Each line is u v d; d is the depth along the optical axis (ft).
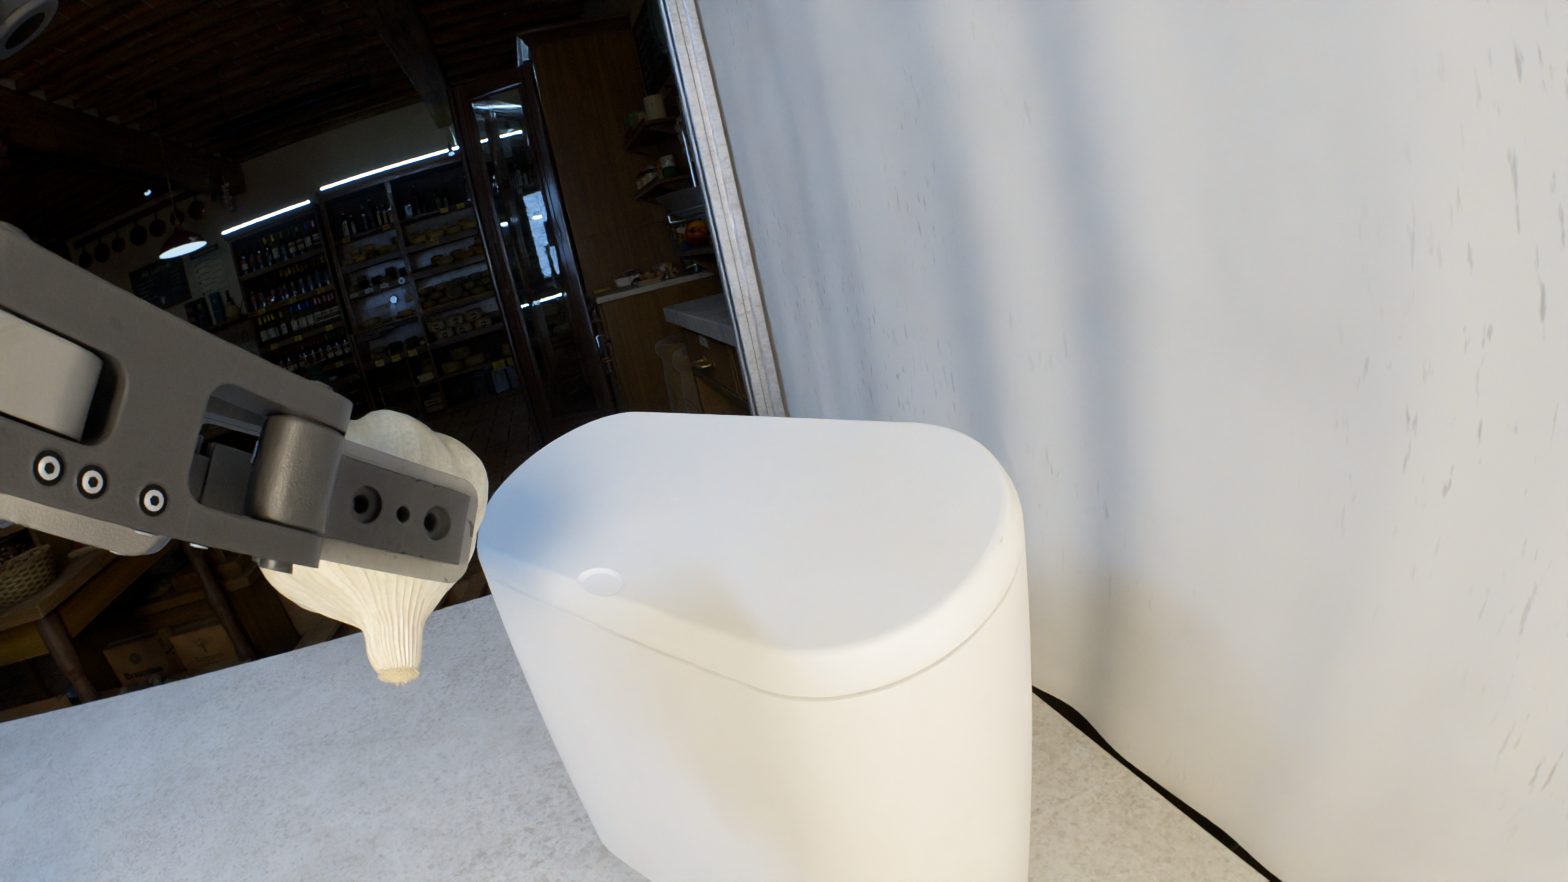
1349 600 0.564
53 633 2.941
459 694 1.689
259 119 10.702
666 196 4.634
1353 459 0.540
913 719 0.524
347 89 11.166
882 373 1.580
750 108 1.846
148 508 0.177
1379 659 0.524
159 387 0.183
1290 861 0.655
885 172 1.306
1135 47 0.649
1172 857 0.799
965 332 1.226
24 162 9.290
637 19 9.924
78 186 12.177
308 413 0.251
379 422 0.448
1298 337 0.580
